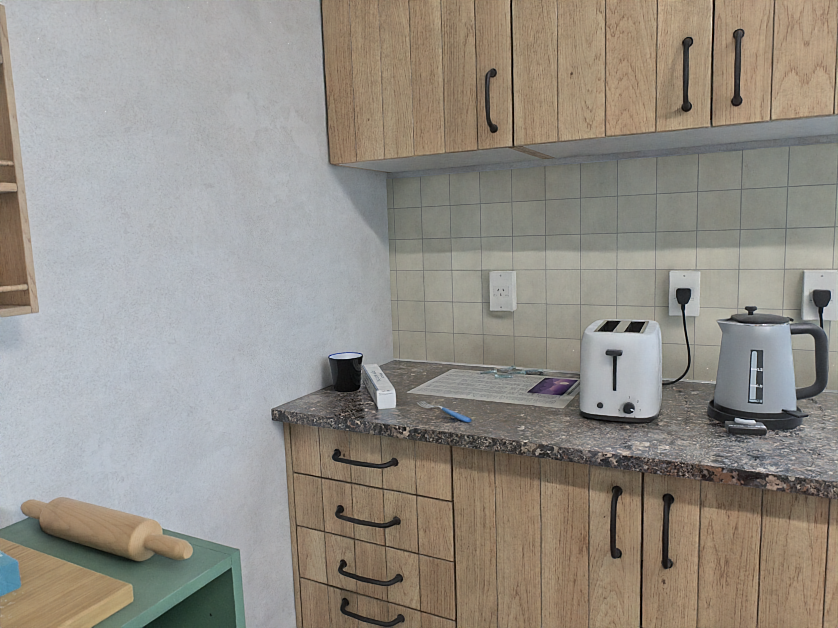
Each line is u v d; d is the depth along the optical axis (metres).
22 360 0.991
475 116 1.486
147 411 1.205
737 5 1.211
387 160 1.644
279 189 1.532
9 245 0.917
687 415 1.356
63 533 0.896
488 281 1.872
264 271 1.492
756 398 1.251
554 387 1.633
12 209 0.902
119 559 0.860
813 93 1.173
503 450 1.249
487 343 1.900
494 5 1.430
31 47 0.989
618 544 1.205
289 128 1.559
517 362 1.863
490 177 1.826
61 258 1.044
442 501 1.378
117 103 1.129
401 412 1.454
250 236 1.446
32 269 0.912
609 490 1.200
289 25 1.547
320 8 1.658
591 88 1.356
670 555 1.162
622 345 1.297
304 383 1.643
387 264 2.012
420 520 1.411
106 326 1.122
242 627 0.886
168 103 1.229
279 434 1.558
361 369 1.675
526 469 1.274
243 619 0.888
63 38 1.035
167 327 1.242
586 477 1.218
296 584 1.615
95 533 0.862
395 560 1.458
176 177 1.251
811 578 1.057
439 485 1.375
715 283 1.586
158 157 1.211
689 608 1.159
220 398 1.376
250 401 1.461
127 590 0.747
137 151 1.169
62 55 1.035
